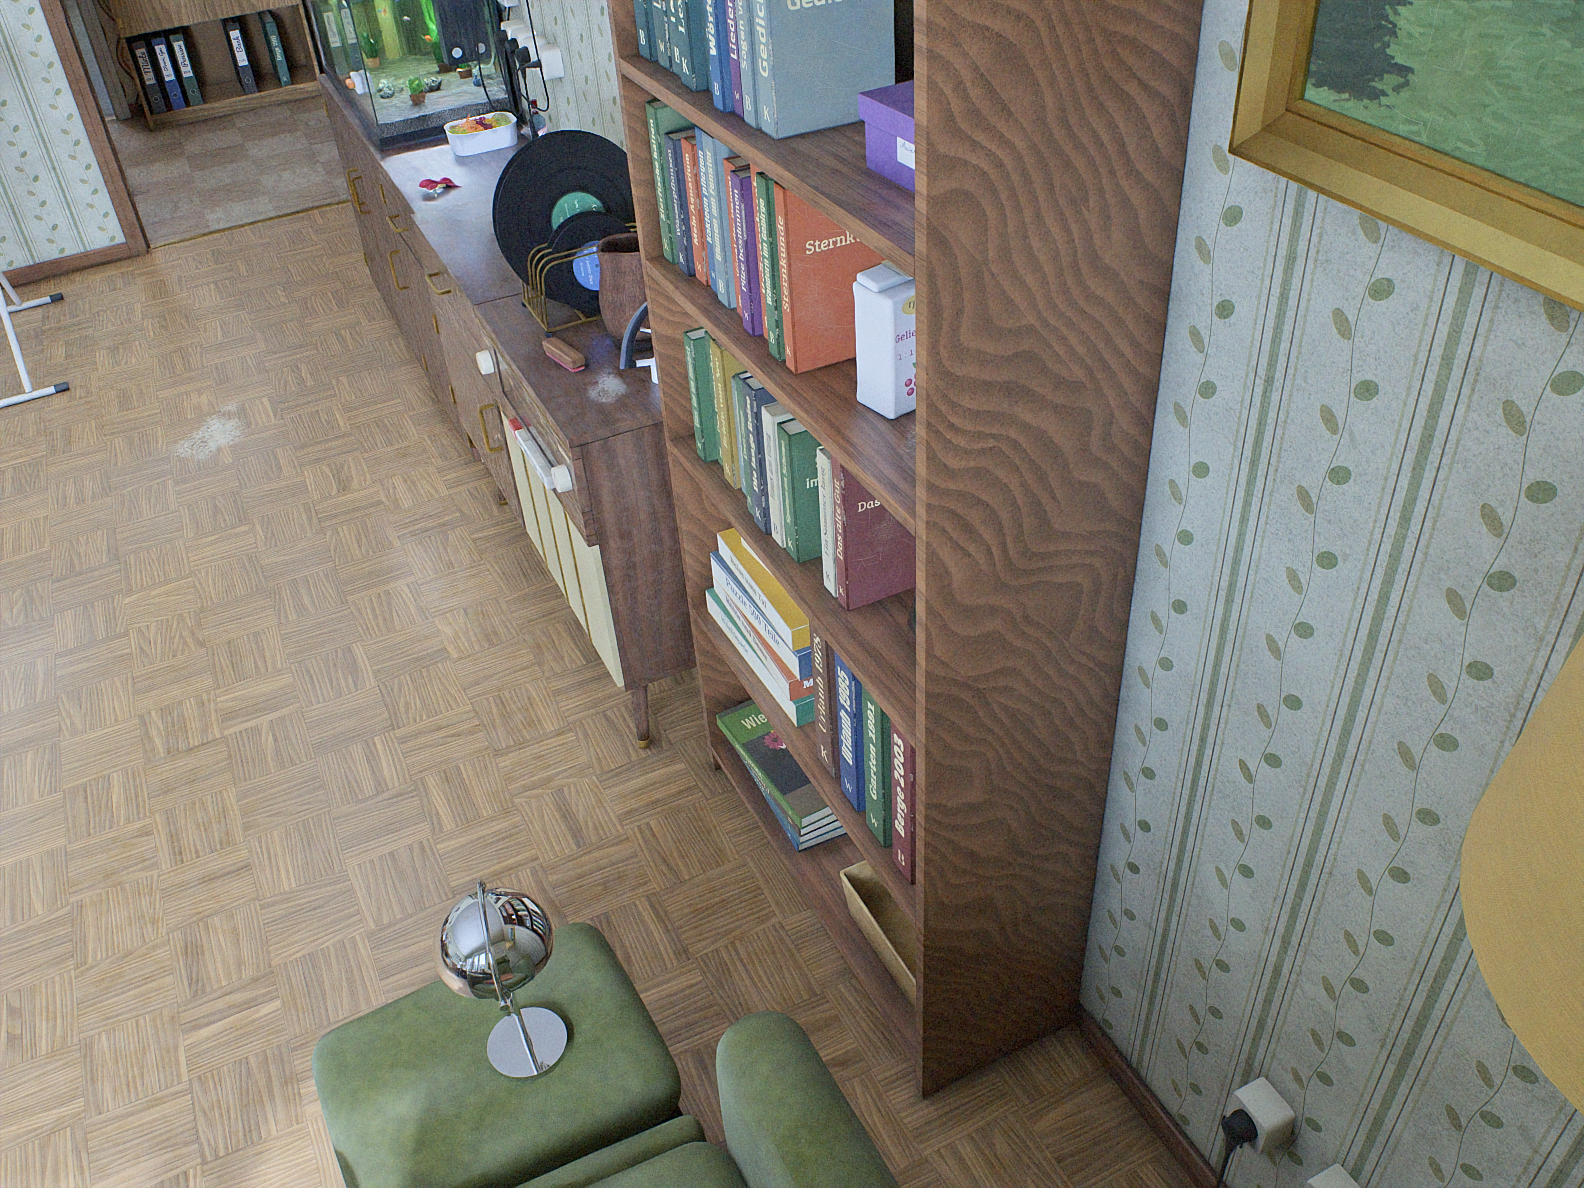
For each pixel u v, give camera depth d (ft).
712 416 6.390
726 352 5.875
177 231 15.967
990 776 5.164
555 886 7.553
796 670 6.414
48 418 12.380
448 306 9.019
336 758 8.485
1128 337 4.202
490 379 8.369
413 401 12.159
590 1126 5.157
